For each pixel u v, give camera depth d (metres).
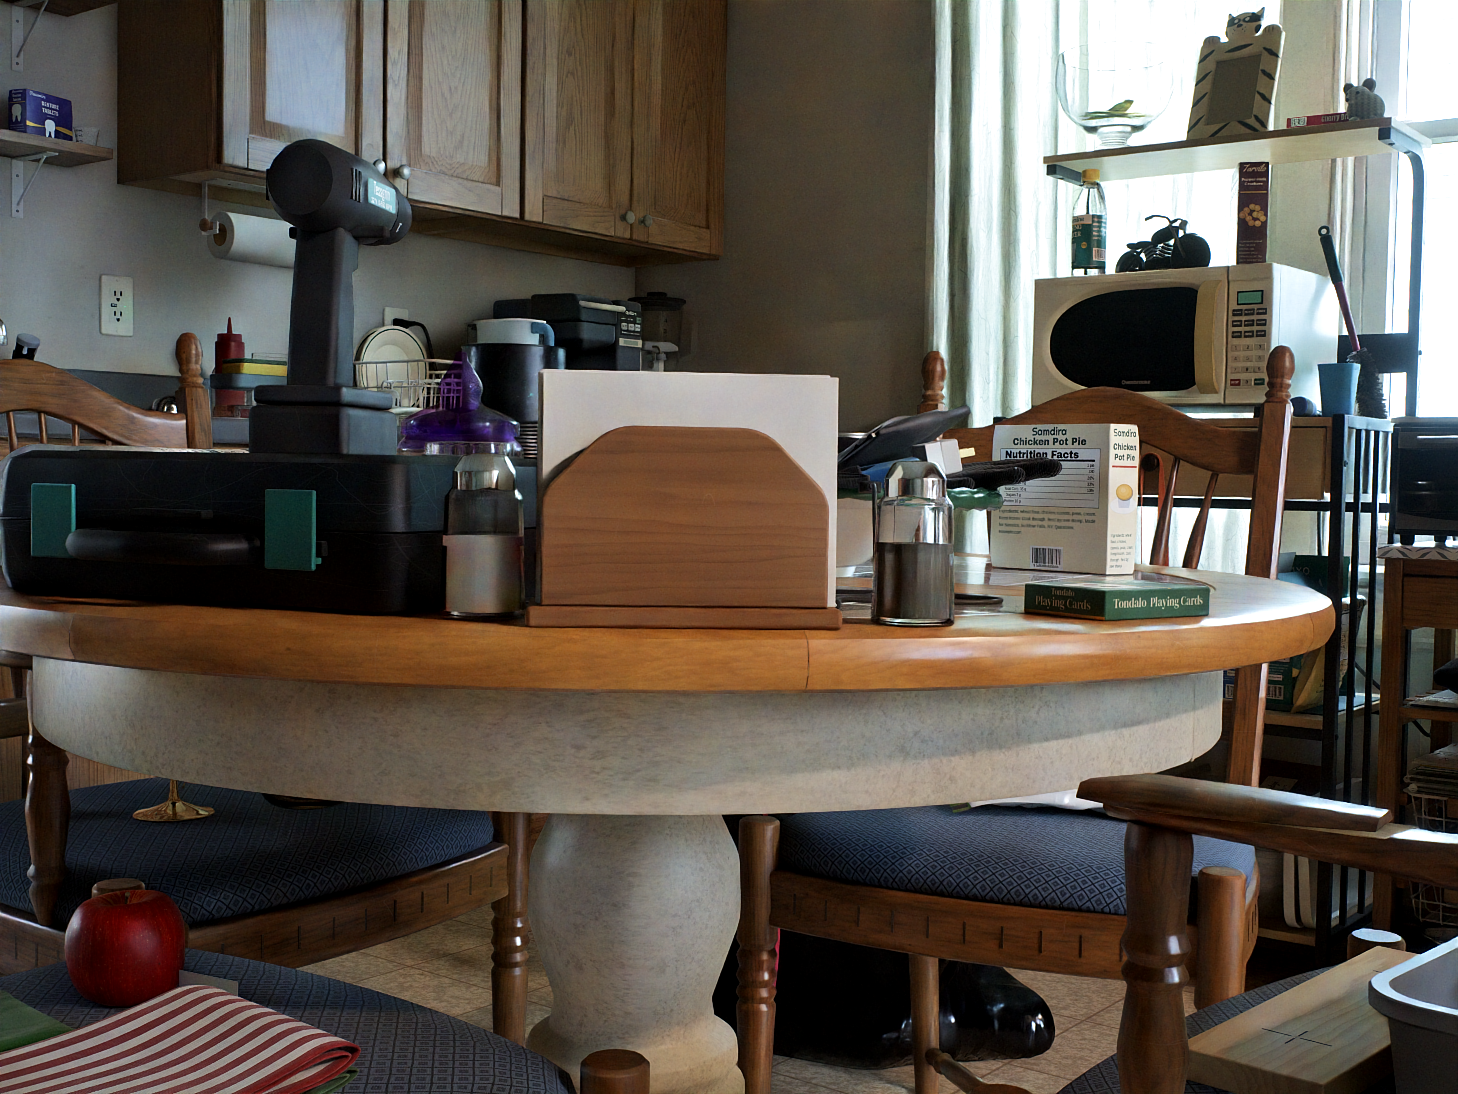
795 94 4.013
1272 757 3.334
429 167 3.360
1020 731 0.996
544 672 0.846
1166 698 1.096
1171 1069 0.858
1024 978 2.808
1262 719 1.872
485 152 3.469
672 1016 1.348
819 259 3.981
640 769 0.926
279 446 1.061
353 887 1.576
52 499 0.991
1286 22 3.266
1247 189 2.887
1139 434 2.001
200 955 1.196
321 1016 1.059
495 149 3.502
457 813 1.730
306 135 3.114
